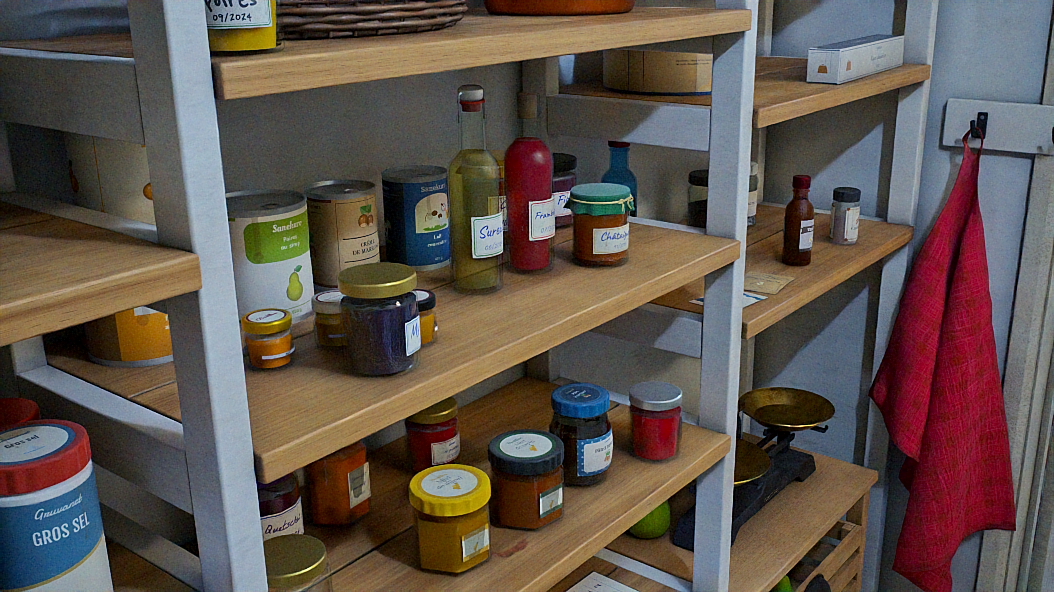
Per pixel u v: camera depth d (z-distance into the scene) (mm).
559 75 1533
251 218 977
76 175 878
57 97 746
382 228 1305
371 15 859
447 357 932
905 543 1901
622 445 1359
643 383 1335
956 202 1776
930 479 1841
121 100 694
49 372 915
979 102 1741
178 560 842
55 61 735
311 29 836
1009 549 1923
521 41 895
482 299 1089
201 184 679
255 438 780
